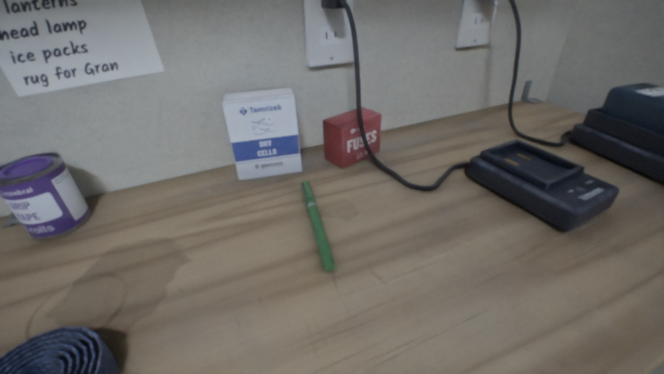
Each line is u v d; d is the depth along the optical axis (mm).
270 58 413
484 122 555
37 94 333
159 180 433
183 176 435
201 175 436
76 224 346
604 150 428
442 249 302
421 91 538
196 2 351
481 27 512
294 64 430
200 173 441
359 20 435
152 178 428
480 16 501
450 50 520
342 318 245
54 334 211
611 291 254
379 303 255
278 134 398
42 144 357
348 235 324
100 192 409
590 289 257
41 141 355
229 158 458
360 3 424
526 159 376
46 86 332
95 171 394
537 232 316
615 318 234
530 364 209
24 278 289
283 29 402
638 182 383
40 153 341
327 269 281
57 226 331
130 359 222
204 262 299
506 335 227
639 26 506
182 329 241
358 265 289
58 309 259
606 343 218
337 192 389
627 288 256
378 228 331
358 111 384
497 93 614
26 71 319
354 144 430
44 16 304
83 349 202
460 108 594
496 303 250
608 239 304
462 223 332
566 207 301
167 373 213
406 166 436
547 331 228
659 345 215
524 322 235
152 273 290
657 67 499
